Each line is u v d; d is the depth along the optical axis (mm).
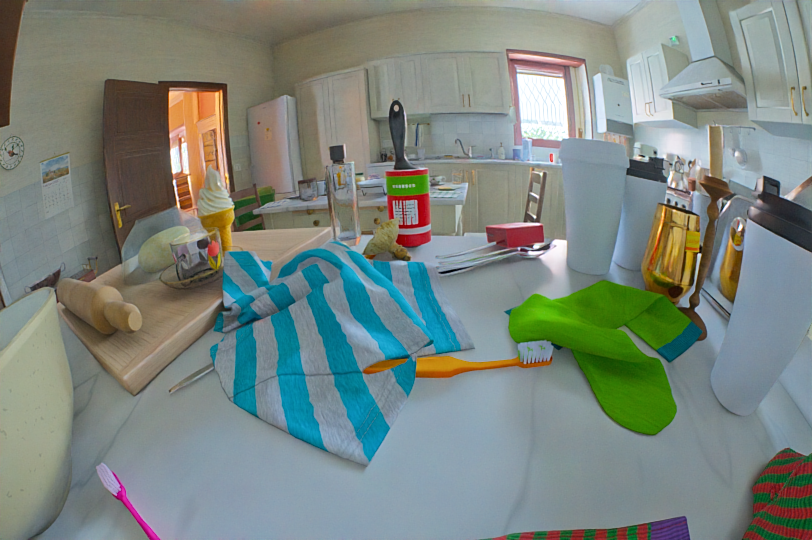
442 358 191
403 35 2729
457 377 180
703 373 120
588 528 69
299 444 135
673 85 998
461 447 130
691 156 1372
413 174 368
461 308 259
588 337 160
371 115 2967
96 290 177
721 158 107
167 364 187
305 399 165
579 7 1729
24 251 639
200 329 230
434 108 2785
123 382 142
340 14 2488
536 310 218
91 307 167
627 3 1208
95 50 731
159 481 91
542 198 1364
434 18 2541
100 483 67
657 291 215
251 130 3007
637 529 54
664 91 1125
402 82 2738
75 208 1103
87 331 193
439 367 183
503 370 181
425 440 137
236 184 3034
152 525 63
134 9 811
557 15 2081
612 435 112
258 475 113
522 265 338
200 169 4054
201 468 109
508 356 193
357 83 2749
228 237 385
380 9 2469
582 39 2145
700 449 72
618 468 92
